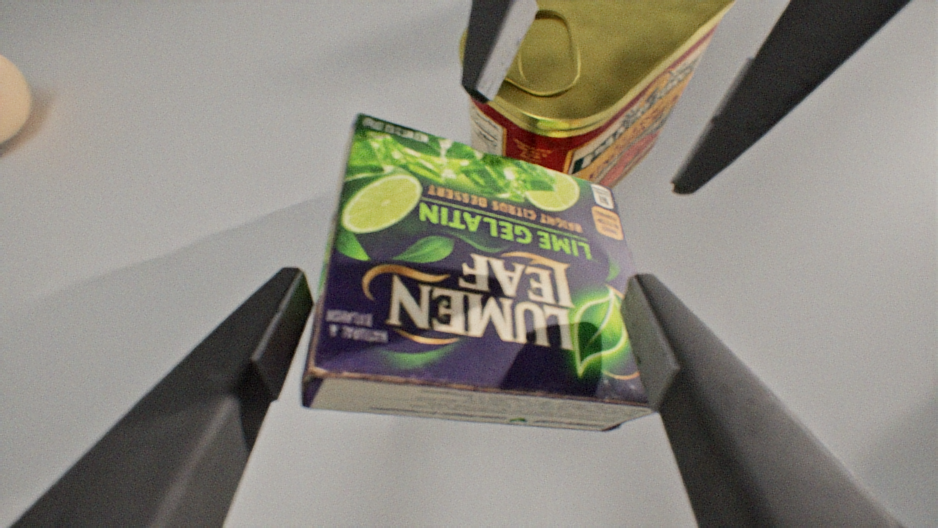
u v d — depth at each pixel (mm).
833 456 62
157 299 200
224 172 228
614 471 157
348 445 168
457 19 265
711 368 75
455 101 237
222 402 70
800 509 56
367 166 104
